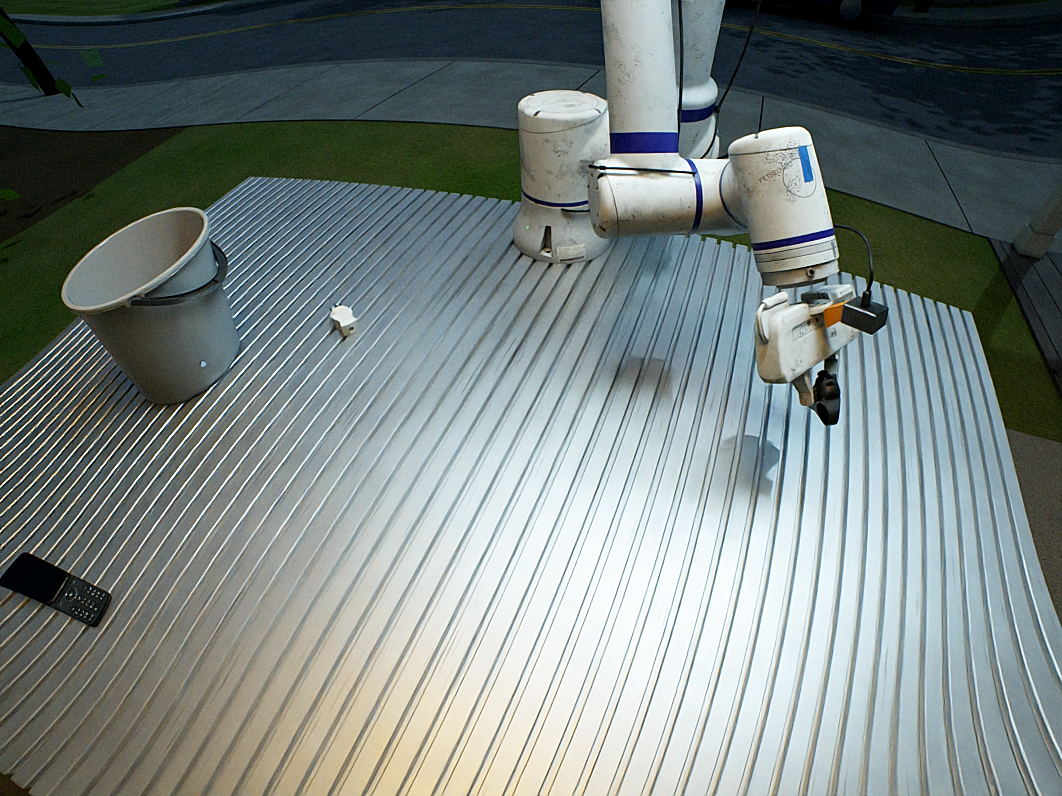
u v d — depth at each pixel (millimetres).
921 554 623
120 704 513
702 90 817
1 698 521
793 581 612
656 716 521
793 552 649
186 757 479
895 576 596
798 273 555
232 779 468
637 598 614
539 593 625
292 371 886
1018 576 569
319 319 973
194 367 817
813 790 443
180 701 523
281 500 729
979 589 565
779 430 765
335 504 714
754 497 708
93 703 511
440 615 610
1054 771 437
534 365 887
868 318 520
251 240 1191
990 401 777
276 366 896
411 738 514
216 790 458
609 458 763
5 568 631
